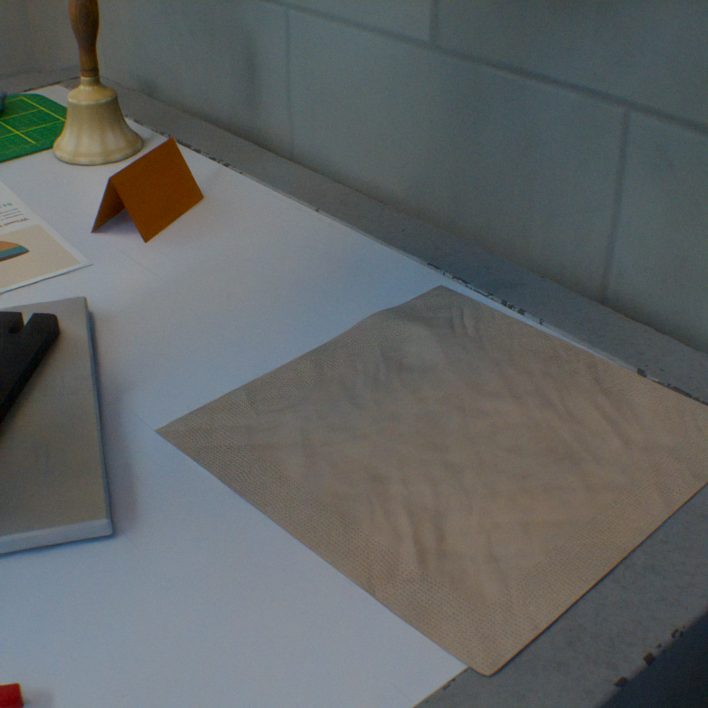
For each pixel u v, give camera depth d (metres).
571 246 0.799
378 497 0.500
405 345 0.618
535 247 0.831
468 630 0.425
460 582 0.450
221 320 0.650
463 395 0.575
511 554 0.465
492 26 0.779
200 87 1.148
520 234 0.839
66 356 0.592
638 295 0.764
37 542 0.465
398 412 0.561
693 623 0.428
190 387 0.585
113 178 0.731
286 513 0.490
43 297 0.679
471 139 0.843
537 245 0.828
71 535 0.468
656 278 0.745
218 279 0.698
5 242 0.750
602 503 0.494
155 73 1.217
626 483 0.507
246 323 0.647
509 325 0.640
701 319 0.726
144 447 0.537
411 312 0.654
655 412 0.559
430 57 0.845
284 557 0.466
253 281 0.695
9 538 0.460
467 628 0.426
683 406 0.563
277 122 1.054
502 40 0.777
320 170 1.025
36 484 0.492
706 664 0.469
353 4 0.895
